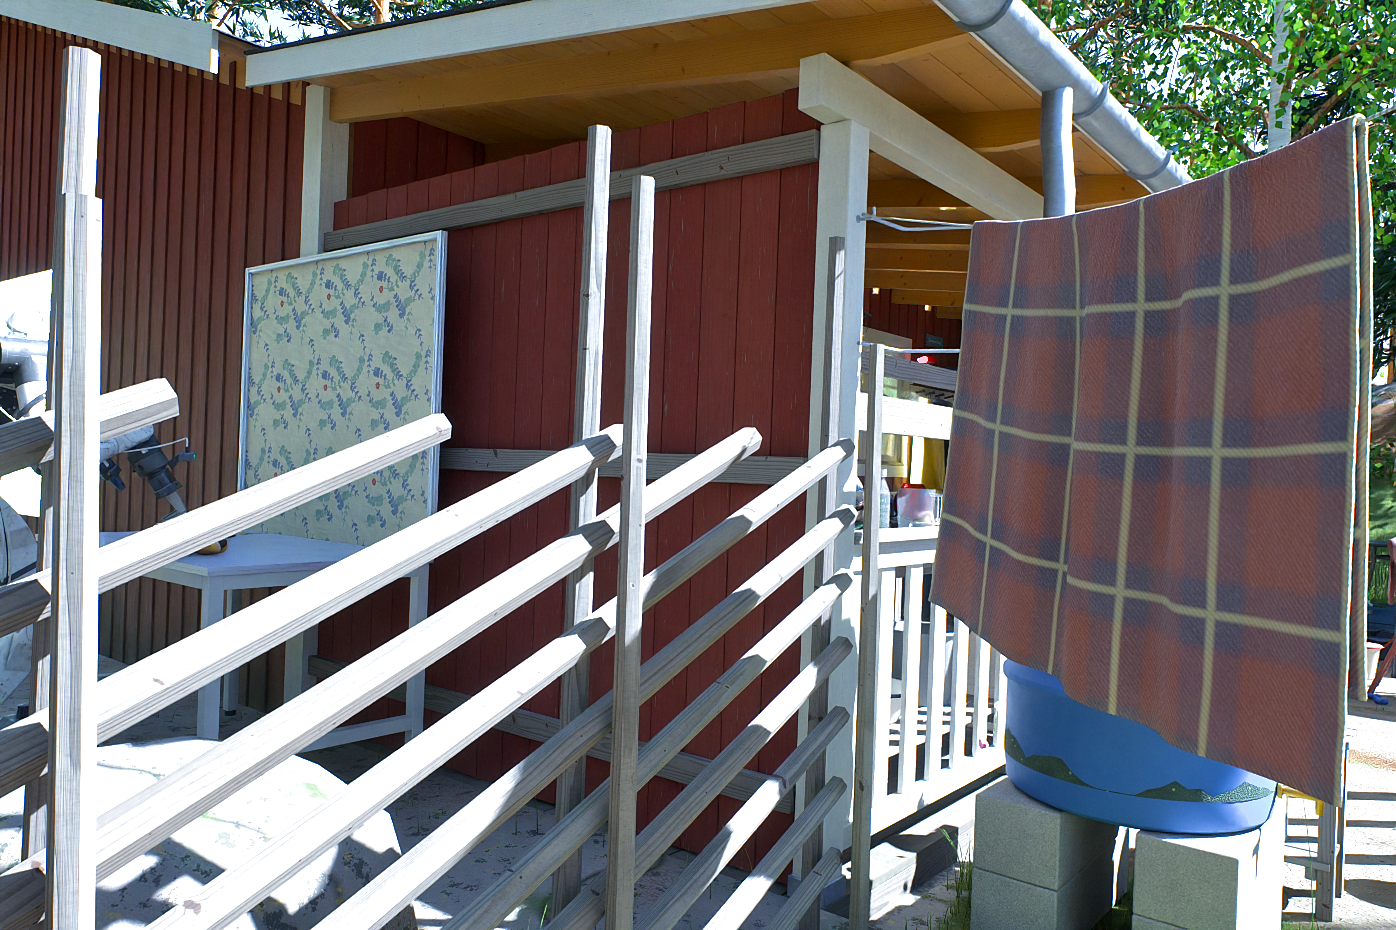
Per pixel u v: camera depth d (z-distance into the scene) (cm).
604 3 246.3
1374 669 557.8
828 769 240.0
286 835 120.1
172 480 291.1
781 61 251.4
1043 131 242.5
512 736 313.0
